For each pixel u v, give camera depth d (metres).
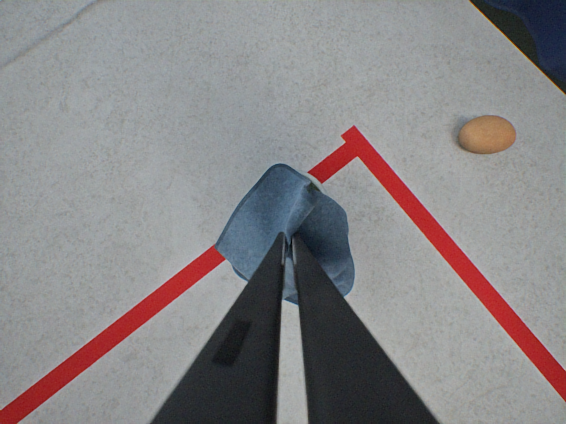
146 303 0.238
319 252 0.203
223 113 0.263
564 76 0.260
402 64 0.268
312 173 0.253
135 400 0.228
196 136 0.260
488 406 0.225
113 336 0.235
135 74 0.269
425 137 0.258
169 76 0.269
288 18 0.276
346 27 0.274
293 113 0.262
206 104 0.264
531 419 0.223
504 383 0.227
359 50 0.271
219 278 0.241
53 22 0.278
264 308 0.055
